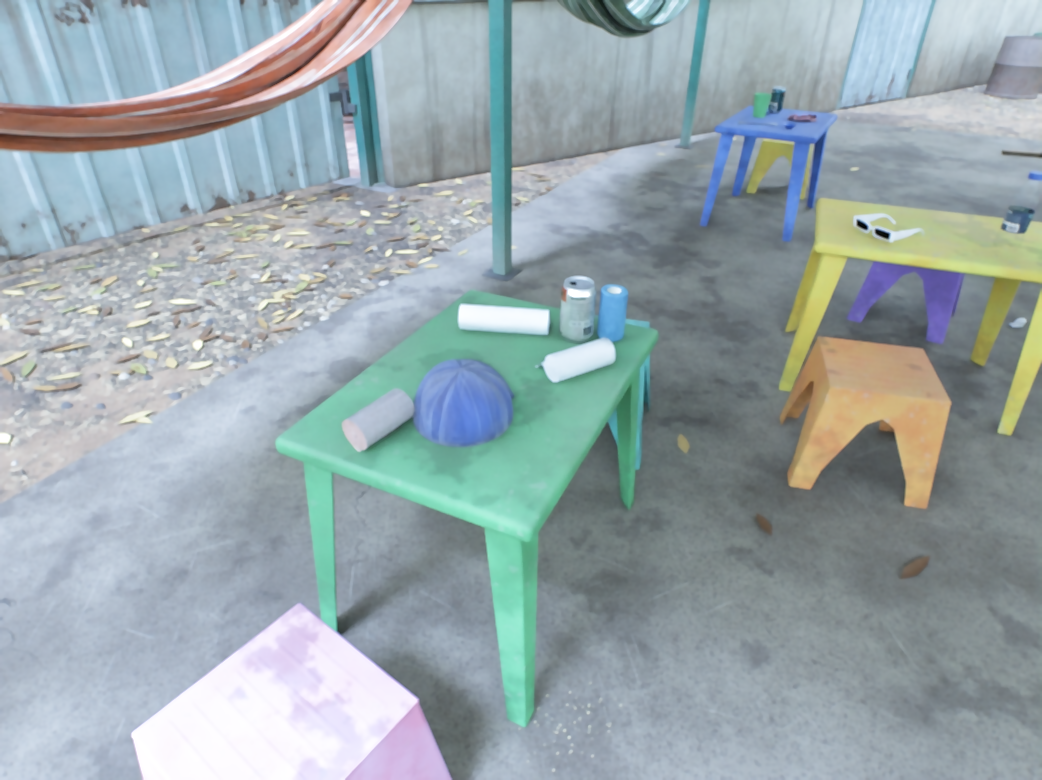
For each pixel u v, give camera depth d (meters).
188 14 2.792
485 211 3.393
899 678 1.183
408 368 1.171
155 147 2.890
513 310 1.255
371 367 1.172
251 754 0.785
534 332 1.263
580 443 0.994
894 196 3.678
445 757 1.058
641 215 3.355
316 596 1.323
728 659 1.212
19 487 1.590
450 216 3.320
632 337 1.277
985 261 1.627
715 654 1.221
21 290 2.531
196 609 1.293
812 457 1.571
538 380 1.142
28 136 1.041
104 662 1.194
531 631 1.020
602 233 3.124
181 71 2.862
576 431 1.018
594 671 1.189
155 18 2.715
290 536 1.460
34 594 1.320
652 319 2.372
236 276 2.664
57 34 2.490
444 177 3.861
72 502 1.544
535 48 3.830
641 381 1.597
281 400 1.911
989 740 1.090
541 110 4.046
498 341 1.258
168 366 2.070
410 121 3.585
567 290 1.202
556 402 1.085
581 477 1.638
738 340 2.245
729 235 3.119
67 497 1.558
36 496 1.560
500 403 0.996
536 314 1.248
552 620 1.280
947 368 2.102
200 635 1.244
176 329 2.277
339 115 3.521
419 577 1.366
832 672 1.192
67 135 1.047
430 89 3.570
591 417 1.050
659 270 2.753
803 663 1.207
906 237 1.766
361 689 0.855
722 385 2.003
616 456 1.709
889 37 5.839
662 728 1.101
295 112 3.302
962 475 1.659
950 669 1.200
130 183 2.865
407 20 3.335
